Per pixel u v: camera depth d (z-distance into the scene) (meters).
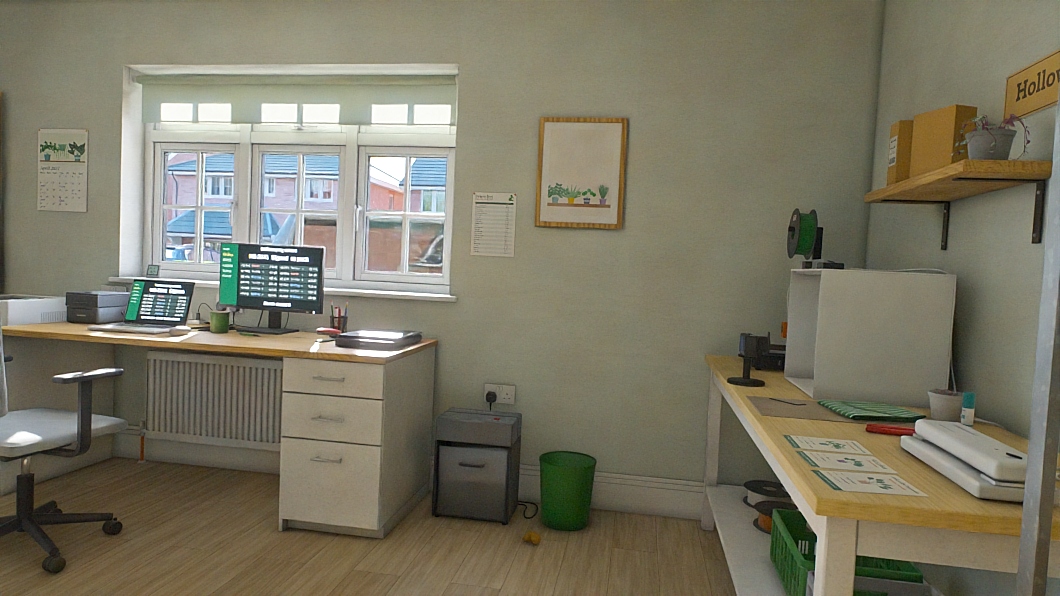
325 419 2.538
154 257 3.625
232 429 3.290
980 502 1.081
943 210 2.133
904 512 1.045
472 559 2.483
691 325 2.981
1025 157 1.687
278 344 2.718
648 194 2.991
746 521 2.462
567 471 2.756
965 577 1.866
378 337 2.746
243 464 3.370
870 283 1.906
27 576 2.197
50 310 3.280
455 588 2.255
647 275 3.006
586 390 3.074
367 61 3.192
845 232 2.855
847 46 2.824
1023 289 1.663
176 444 3.431
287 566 2.356
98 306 3.089
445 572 2.368
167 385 3.353
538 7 3.041
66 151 3.488
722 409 2.973
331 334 2.909
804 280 2.310
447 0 3.113
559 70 3.037
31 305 3.176
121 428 2.482
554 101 3.046
